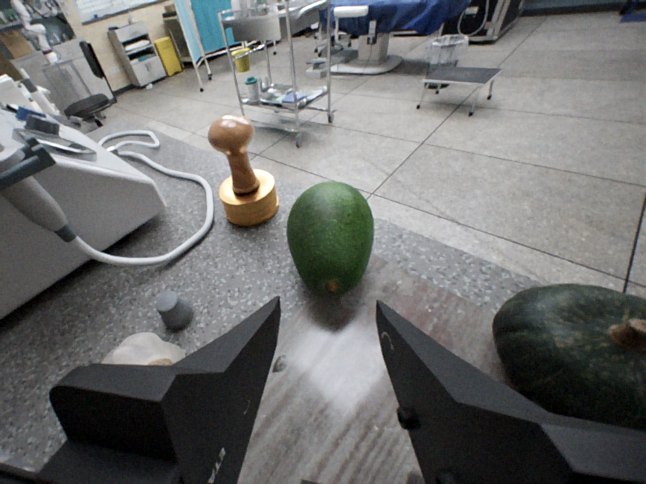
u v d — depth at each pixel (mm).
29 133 252
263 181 279
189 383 57
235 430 78
